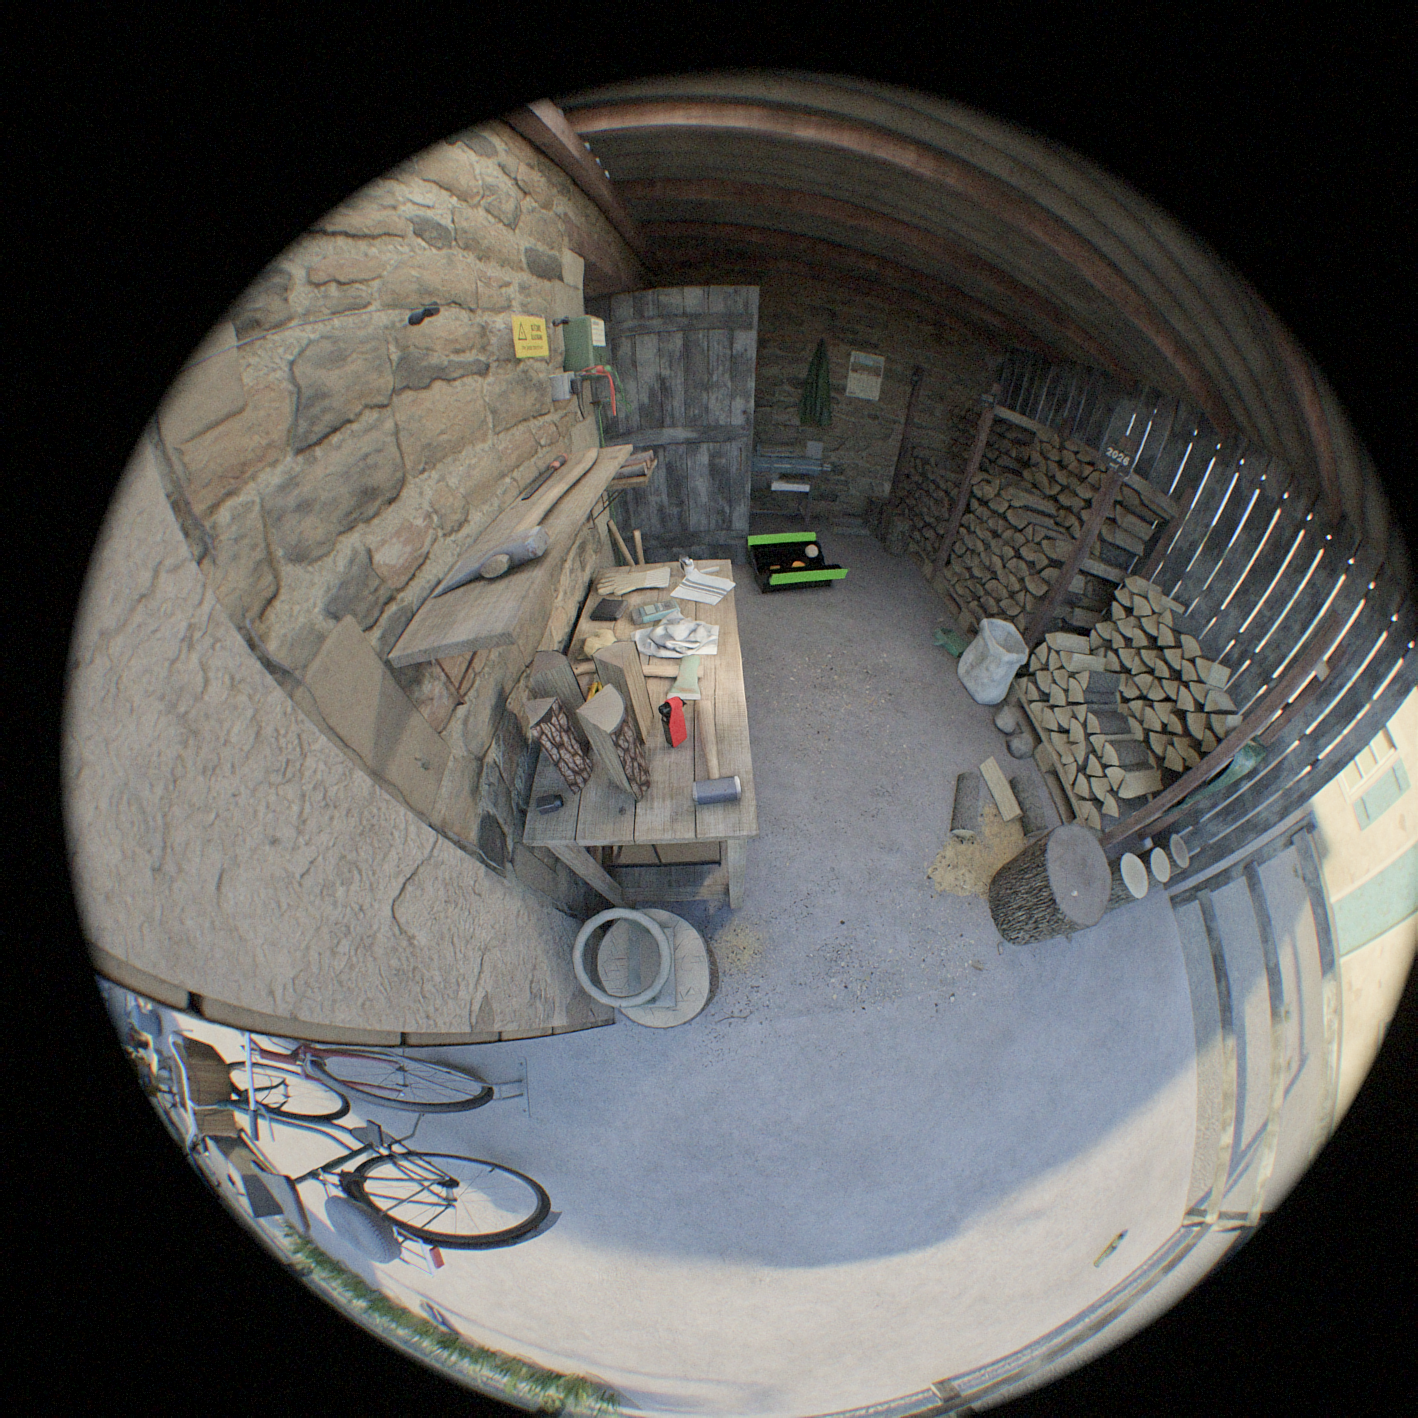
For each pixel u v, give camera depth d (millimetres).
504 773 730
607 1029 1151
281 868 184
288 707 207
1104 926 1342
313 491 174
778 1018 1214
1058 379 1367
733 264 1285
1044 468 1649
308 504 175
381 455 256
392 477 295
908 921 1418
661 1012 841
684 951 934
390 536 342
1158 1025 980
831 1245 653
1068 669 1576
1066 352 1132
